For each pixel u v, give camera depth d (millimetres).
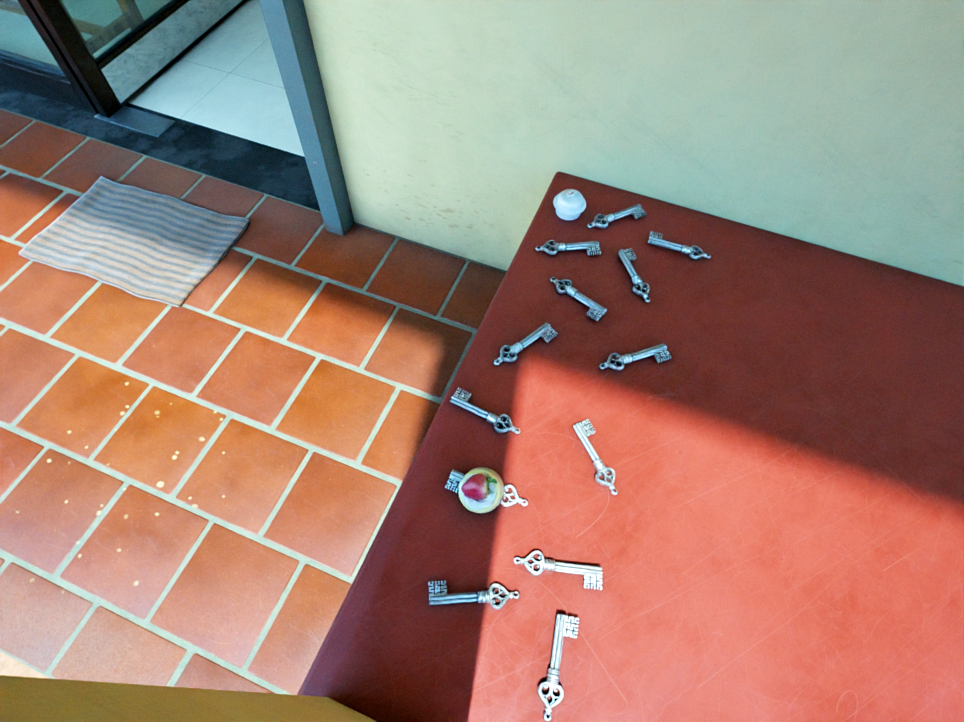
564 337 1206
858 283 1303
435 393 1650
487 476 973
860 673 888
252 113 2296
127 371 1666
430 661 883
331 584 1371
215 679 1263
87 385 1637
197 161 2140
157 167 2118
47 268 1856
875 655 902
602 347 1195
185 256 1889
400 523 993
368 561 959
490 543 979
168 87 2372
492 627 910
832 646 908
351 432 1580
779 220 1358
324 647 891
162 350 1704
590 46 1198
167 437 1559
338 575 1384
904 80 1034
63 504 1457
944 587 959
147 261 1873
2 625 1309
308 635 1313
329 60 1482
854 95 1084
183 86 2377
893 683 882
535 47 1245
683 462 1065
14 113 2264
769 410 1126
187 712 346
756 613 930
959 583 963
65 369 1664
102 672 1264
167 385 1644
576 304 1252
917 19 957
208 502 1468
